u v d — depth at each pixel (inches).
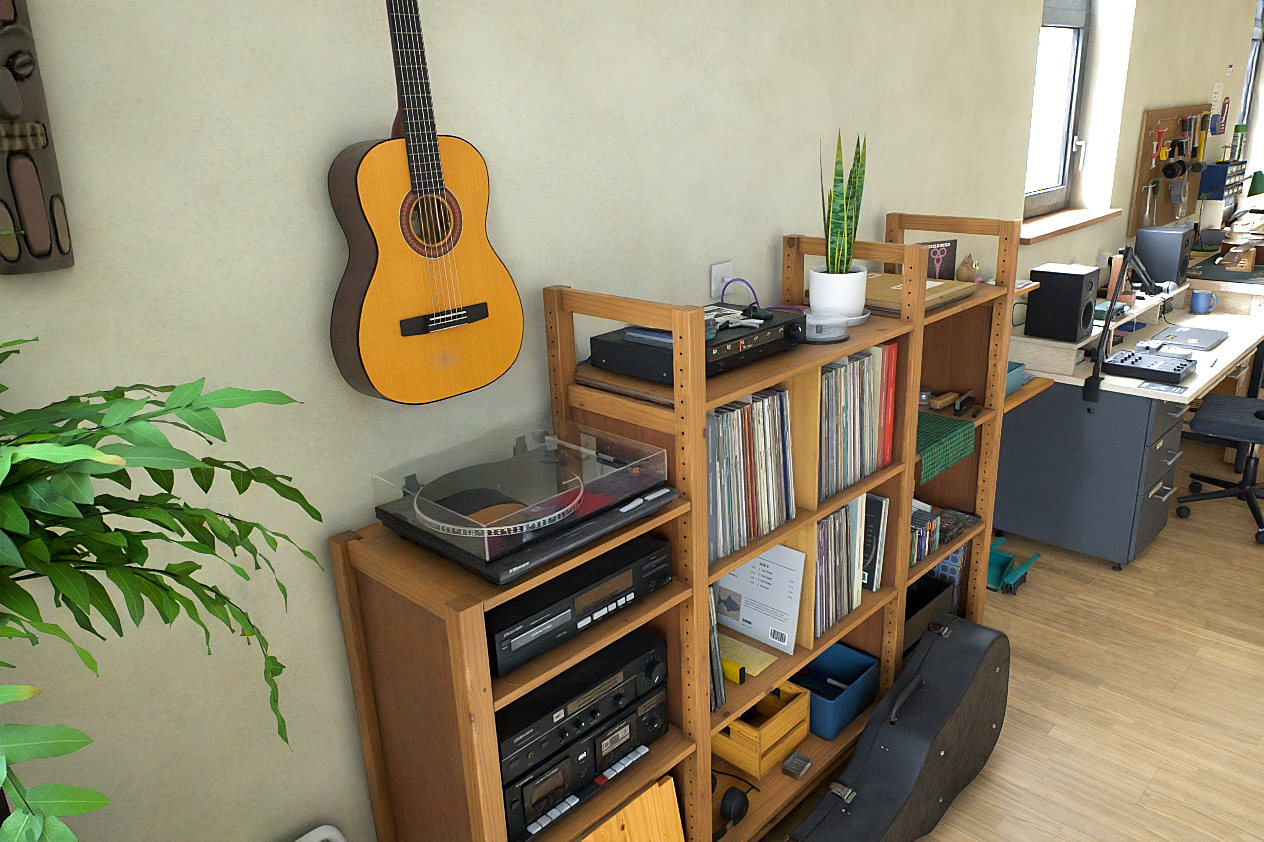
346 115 61.84
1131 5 161.08
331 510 67.04
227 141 56.69
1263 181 194.35
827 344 83.38
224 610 40.88
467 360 66.32
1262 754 102.73
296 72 58.87
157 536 37.12
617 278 83.24
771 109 94.24
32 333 51.30
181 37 53.69
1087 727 108.13
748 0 88.38
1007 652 99.76
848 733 99.78
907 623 105.75
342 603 67.07
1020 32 131.16
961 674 93.05
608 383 75.01
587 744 70.45
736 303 96.54
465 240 64.66
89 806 27.04
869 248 91.85
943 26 115.50
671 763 75.13
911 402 92.70
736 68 89.11
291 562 65.57
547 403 80.17
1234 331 159.28
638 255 84.59
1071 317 136.77
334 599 68.72
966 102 123.82
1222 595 134.49
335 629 69.31
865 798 86.38
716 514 74.73
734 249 94.49
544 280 77.13
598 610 66.72
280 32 57.66
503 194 72.36
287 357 62.28
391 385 62.18
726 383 73.29
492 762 60.07
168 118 54.06
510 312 68.44
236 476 46.34
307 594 67.01
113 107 51.92
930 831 92.76
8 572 38.71
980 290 102.97
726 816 87.07
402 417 69.80
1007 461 149.09
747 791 89.19
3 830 25.81
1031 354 141.95
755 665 86.82
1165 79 180.26
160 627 59.76
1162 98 181.26
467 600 56.83
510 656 61.22
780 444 79.33
